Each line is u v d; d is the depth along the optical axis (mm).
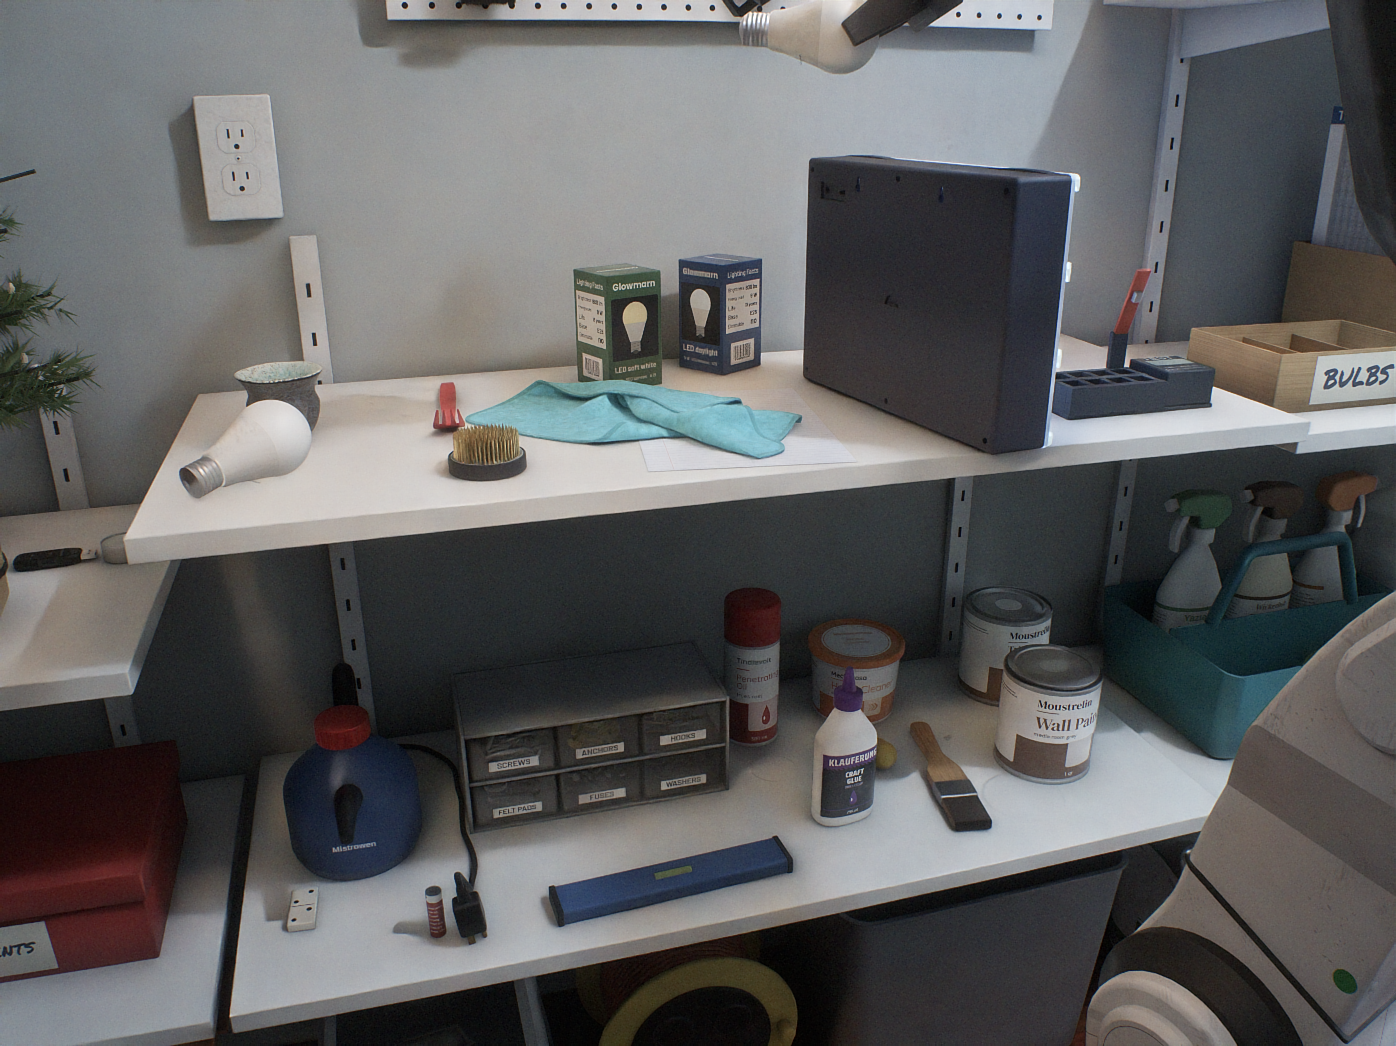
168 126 1022
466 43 1071
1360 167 438
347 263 1112
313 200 1082
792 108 1184
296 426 836
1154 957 626
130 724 1202
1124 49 1266
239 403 1066
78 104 994
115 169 1022
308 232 1091
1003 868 1084
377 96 1065
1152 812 1151
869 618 1444
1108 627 1436
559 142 1129
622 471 865
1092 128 1290
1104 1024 631
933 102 1225
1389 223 421
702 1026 1224
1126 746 1270
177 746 1239
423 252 1129
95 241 1039
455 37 1066
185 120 1025
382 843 1049
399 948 971
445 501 804
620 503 832
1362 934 529
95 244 1039
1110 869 1247
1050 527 1476
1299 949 562
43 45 969
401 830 1064
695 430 922
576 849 1103
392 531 790
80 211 1026
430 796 1187
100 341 1071
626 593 1332
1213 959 600
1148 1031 599
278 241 1086
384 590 1245
